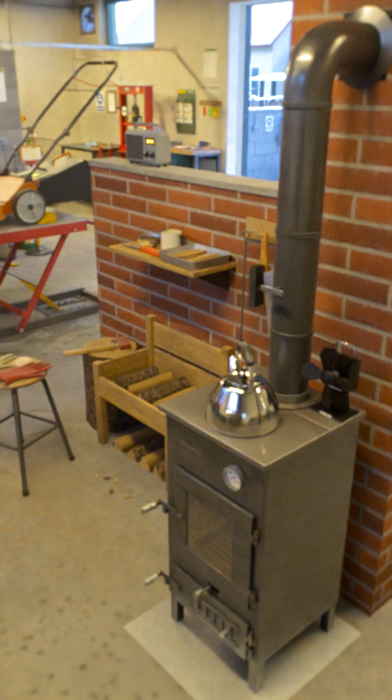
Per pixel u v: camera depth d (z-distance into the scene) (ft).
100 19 28.467
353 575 7.074
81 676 6.326
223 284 8.728
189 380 9.950
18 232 13.665
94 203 10.875
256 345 8.735
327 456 5.675
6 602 7.218
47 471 9.640
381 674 6.364
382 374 6.080
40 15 28.756
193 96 25.223
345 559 7.105
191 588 6.410
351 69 5.188
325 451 5.625
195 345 9.606
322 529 6.020
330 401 5.595
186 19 24.458
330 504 5.979
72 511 8.748
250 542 5.468
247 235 8.230
